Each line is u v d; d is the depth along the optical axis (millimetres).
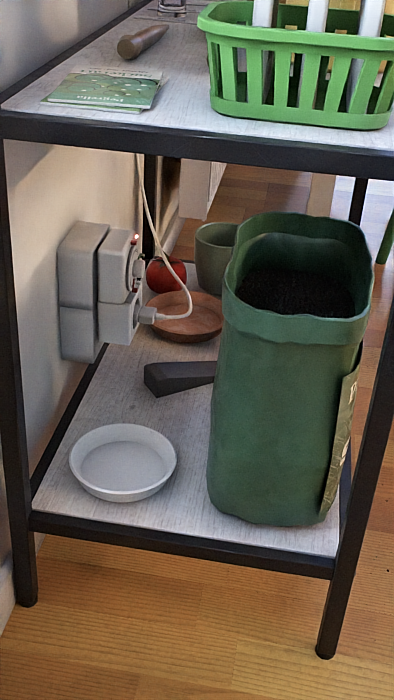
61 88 621
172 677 808
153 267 1201
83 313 935
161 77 677
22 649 826
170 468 843
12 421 728
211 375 1019
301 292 843
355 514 721
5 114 576
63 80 643
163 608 882
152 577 919
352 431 1182
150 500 831
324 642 822
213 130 570
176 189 1713
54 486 841
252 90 578
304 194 2032
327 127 590
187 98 640
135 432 903
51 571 918
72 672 806
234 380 720
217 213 1887
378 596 915
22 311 804
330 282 868
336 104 574
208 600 895
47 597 886
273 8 566
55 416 982
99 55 759
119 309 932
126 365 1049
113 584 907
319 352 688
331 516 826
